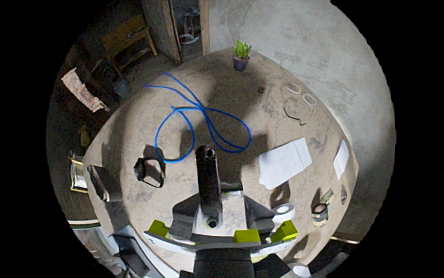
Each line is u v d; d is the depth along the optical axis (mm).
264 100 272
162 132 233
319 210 151
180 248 58
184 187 193
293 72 400
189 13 1401
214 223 113
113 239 92
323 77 277
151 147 219
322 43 167
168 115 243
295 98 285
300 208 172
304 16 121
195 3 1277
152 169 202
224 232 160
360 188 203
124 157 206
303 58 301
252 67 329
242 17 329
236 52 258
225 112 248
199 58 346
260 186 196
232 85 288
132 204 166
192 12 1394
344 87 203
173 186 192
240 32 433
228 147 224
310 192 185
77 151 686
